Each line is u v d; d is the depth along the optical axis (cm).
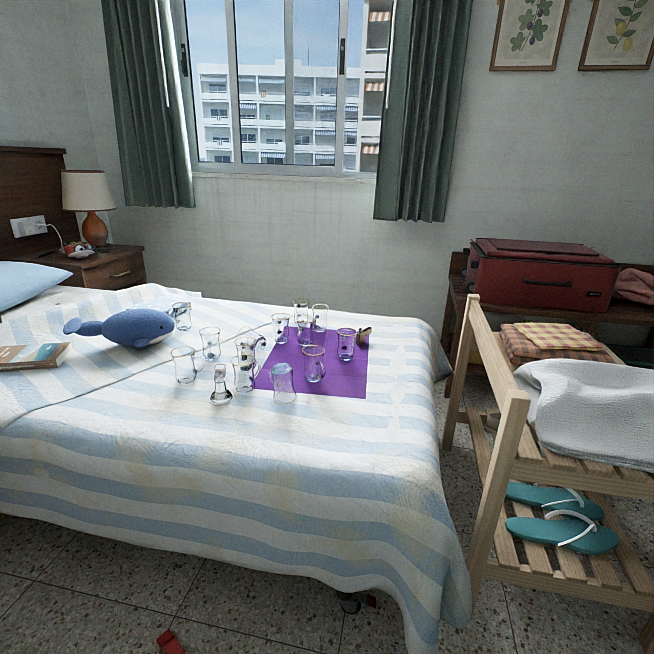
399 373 108.5
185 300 149.5
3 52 173.2
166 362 111.4
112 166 230.7
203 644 89.3
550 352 108.9
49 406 90.0
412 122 184.9
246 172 222.6
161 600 97.9
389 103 179.6
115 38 192.3
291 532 76.0
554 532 95.3
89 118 222.1
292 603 98.1
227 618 94.5
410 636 70.3
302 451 78.1
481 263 164.5
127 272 202.1
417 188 190.9
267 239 228.8
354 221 215.1
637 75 168.3
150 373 105.7
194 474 76.3
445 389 185.7
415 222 209.0
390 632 92.7
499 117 183.8
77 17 203.7
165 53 190.7
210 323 138.4
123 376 103.4
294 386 101.6
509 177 192.3
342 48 190.0
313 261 228.4
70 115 209.8
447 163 185.1
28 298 148.9
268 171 220.0
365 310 233.5
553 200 192.3
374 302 230.5
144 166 211.7
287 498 73.3
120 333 113.9
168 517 82.6
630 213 188.0
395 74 174.0
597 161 182.8
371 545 74.8
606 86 171.8
